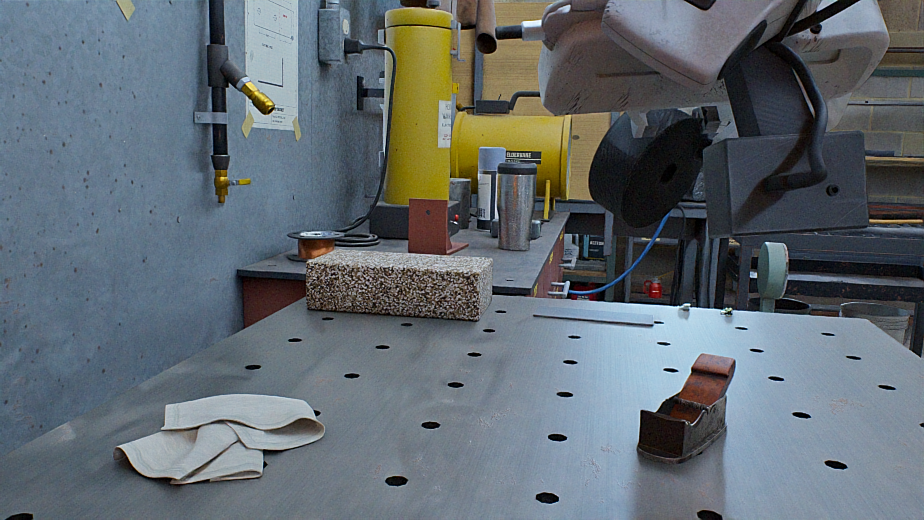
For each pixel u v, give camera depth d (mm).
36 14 791
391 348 819
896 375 771
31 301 807
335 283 970
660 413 592
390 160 1643
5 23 751
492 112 2131
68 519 449
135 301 988
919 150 4744
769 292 2500
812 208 350
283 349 805
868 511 485
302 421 604
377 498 485
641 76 449
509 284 1184
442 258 1024
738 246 4564
